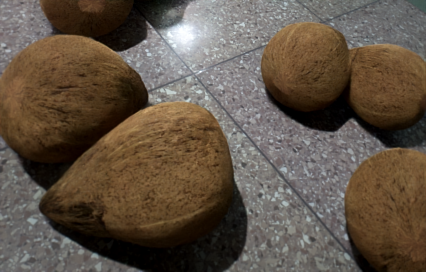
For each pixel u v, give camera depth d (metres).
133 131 0.320
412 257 0.334
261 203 0.413
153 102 0.477
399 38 0.788
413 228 0.335
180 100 0.492
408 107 0.495
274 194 0.426
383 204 0.350
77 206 0.309
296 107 0.500
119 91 0.361
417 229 0.334
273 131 0.496
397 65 0.506
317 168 0.470
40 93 0.320
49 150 0.326
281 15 0.725
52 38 0.357
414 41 0.797
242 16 0.684
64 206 0.309
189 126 0.321
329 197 0.443
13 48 0.480
